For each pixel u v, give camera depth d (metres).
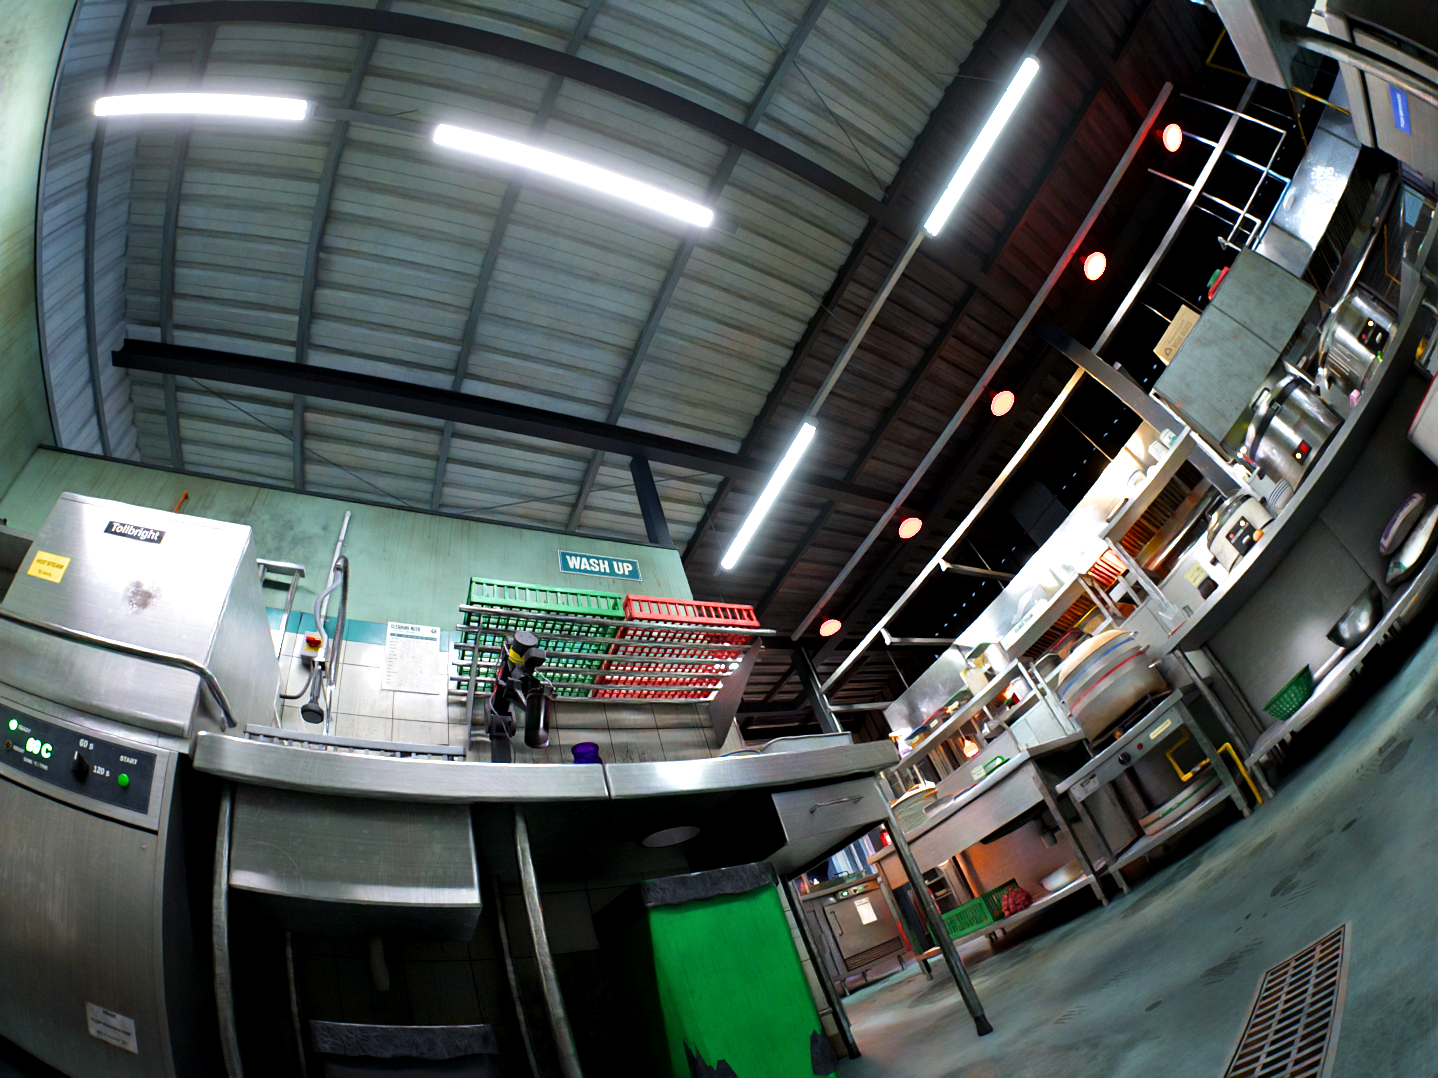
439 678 1.778
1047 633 5.378
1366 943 0.226
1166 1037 0.420
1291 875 0.605
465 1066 0.585
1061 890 1.985
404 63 1.695
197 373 2.005
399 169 2.066
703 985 0.890
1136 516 2.534
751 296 3.303
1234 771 1.694
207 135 1.385
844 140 2.707
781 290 3.302
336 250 2.213
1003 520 5.896
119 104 0.632
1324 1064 0.125
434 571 2.102
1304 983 0.279
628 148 2.433
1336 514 1.606
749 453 4.028
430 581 2.056
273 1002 0.714
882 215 2.865
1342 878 0.412
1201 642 2.066
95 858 0.336
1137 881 1.805
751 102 2.428
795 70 2.345
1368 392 1.106
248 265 1.983
